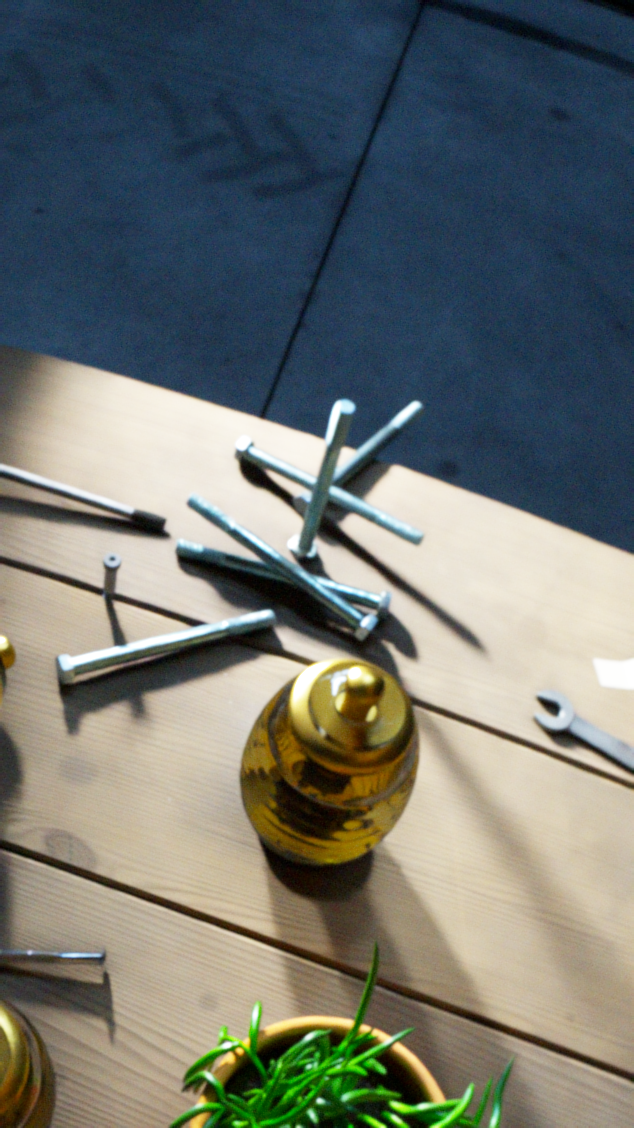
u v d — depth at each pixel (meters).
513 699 0.827
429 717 0.822
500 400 2.006
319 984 0.762
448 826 0.796
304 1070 0.621
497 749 0.815
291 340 2.057
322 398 1.999
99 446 0.896
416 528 0.873
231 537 0.841
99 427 0.902
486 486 1.942
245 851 0.791
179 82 2.298
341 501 0.850
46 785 0.806
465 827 0.796
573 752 0.814
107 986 0.762
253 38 2.361
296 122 2.257
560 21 2.438
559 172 2.229
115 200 2.164
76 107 2.264
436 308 2.078
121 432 0.901
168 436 0.899
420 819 0.798
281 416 1.985
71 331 2.047
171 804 0.801
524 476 1.951
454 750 0.814
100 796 0.803
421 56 2.356
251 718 0.821
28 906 0.779
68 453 0.894
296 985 0.762
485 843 0.792
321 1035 0.545
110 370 2.016
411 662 0.836
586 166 2.241
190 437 0.899
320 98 2.288
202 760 0.811
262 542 0.836
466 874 0.785
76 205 2.159
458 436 1.977
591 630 0.847
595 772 0.812
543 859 0.789
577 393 2.017
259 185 2.184
